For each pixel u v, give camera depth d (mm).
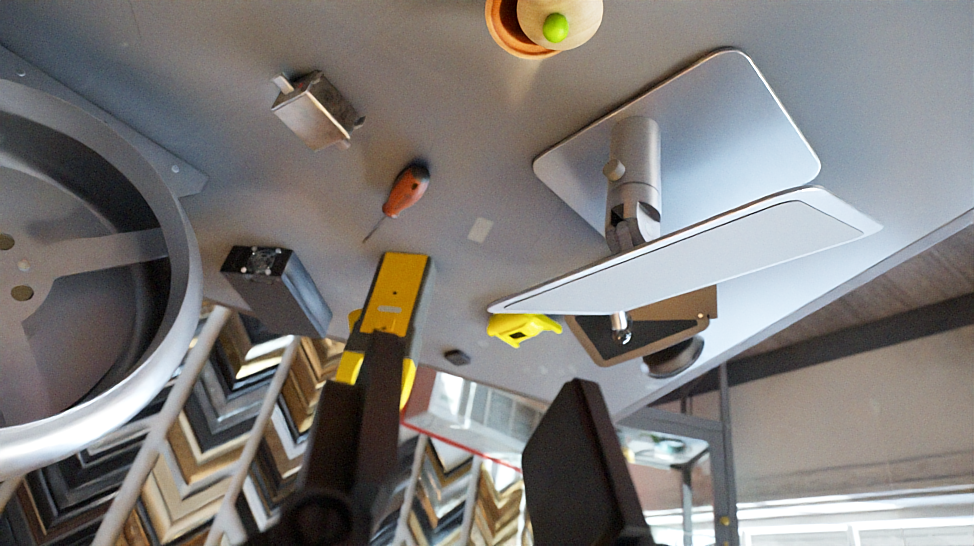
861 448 1850
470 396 2411
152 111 528
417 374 2285
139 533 1563
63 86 518
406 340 581
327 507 86
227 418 1808
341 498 86
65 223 516
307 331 770
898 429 1788
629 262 359
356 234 634
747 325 647
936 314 1845
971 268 1709
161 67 482
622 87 420
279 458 1849
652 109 425
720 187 476
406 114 478
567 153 475
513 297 406
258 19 427
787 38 369
